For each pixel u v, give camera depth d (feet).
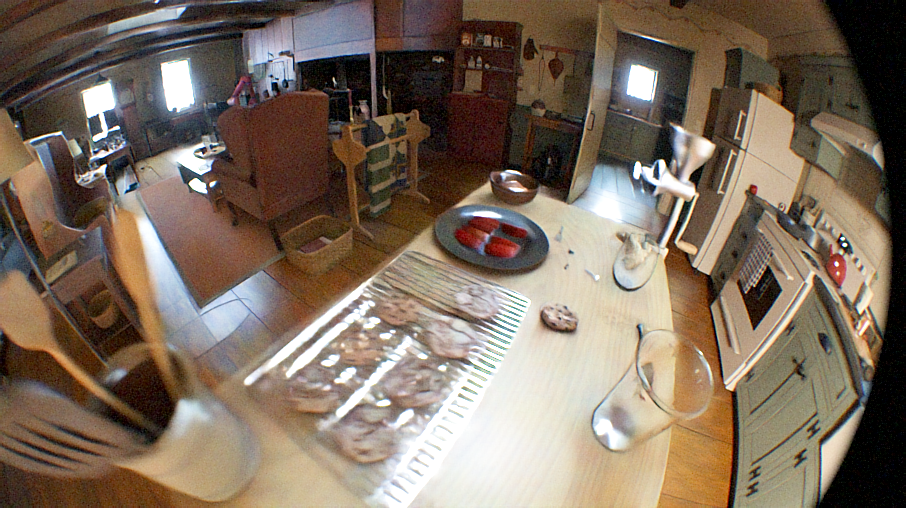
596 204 9.082
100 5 3.918
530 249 1.914
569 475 0.784
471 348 1.259
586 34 7.584
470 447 0.948
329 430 1.015
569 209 2.577
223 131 5.438
